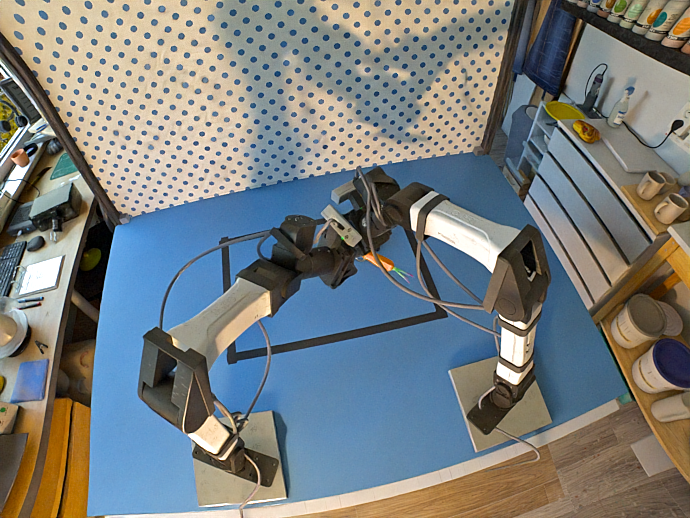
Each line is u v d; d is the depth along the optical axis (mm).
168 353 410
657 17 1139
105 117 886
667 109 1352
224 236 1128
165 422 796
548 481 1306
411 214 615
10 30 640
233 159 1131
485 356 857
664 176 1236
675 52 1095
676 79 1288
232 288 542
